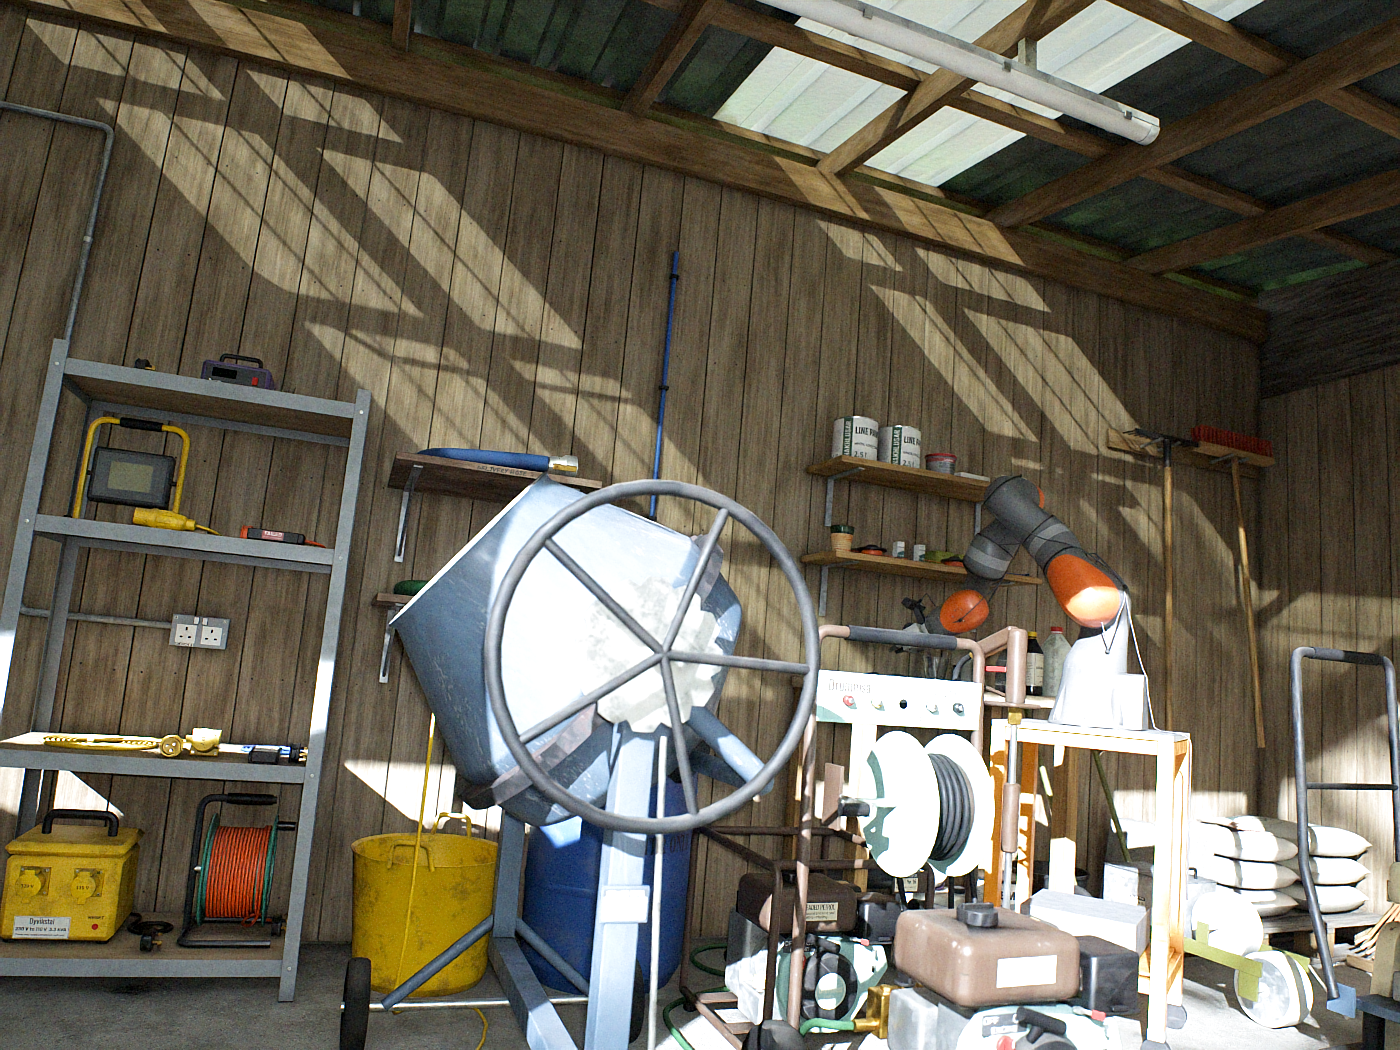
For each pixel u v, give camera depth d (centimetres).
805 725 131.3
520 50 310.0
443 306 289.8
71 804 239.0
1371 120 272.8
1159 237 395.6
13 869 205.9
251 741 256.8
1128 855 323.8
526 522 155.1
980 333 365.5
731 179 327.1
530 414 296.3
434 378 286.4
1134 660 376.5
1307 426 395.3
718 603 162.5
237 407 244.1
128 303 257.1
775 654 318.1
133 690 247.5
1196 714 386.0
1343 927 350.5
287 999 215.1
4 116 249.9
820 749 320.4
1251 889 325.4
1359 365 378.1
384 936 227.2
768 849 309.4
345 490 232.9
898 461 321.8
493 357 293.9
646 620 131.2
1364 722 355.1
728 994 235.6
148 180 262.2
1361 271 381.6
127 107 262.0
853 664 328.6
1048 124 309.4
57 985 207.9
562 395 300.9
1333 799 362.5
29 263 248.7
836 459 309.4
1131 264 410.8
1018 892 272.2
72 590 244.6
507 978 181.9
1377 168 309.3
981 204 384.2
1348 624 366.9
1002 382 366.9
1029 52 242.2
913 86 294.3
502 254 298.6
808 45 279.1
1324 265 398.8
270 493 265.8
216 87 271.8
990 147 341.4
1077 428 378.6
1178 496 395.5
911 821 169.2
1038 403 372.5
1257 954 254.2
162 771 211.3
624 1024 125.8
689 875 245.6
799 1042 161.4
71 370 213.2
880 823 178.6
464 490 271.2
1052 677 304.8
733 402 322.8
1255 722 370.0
